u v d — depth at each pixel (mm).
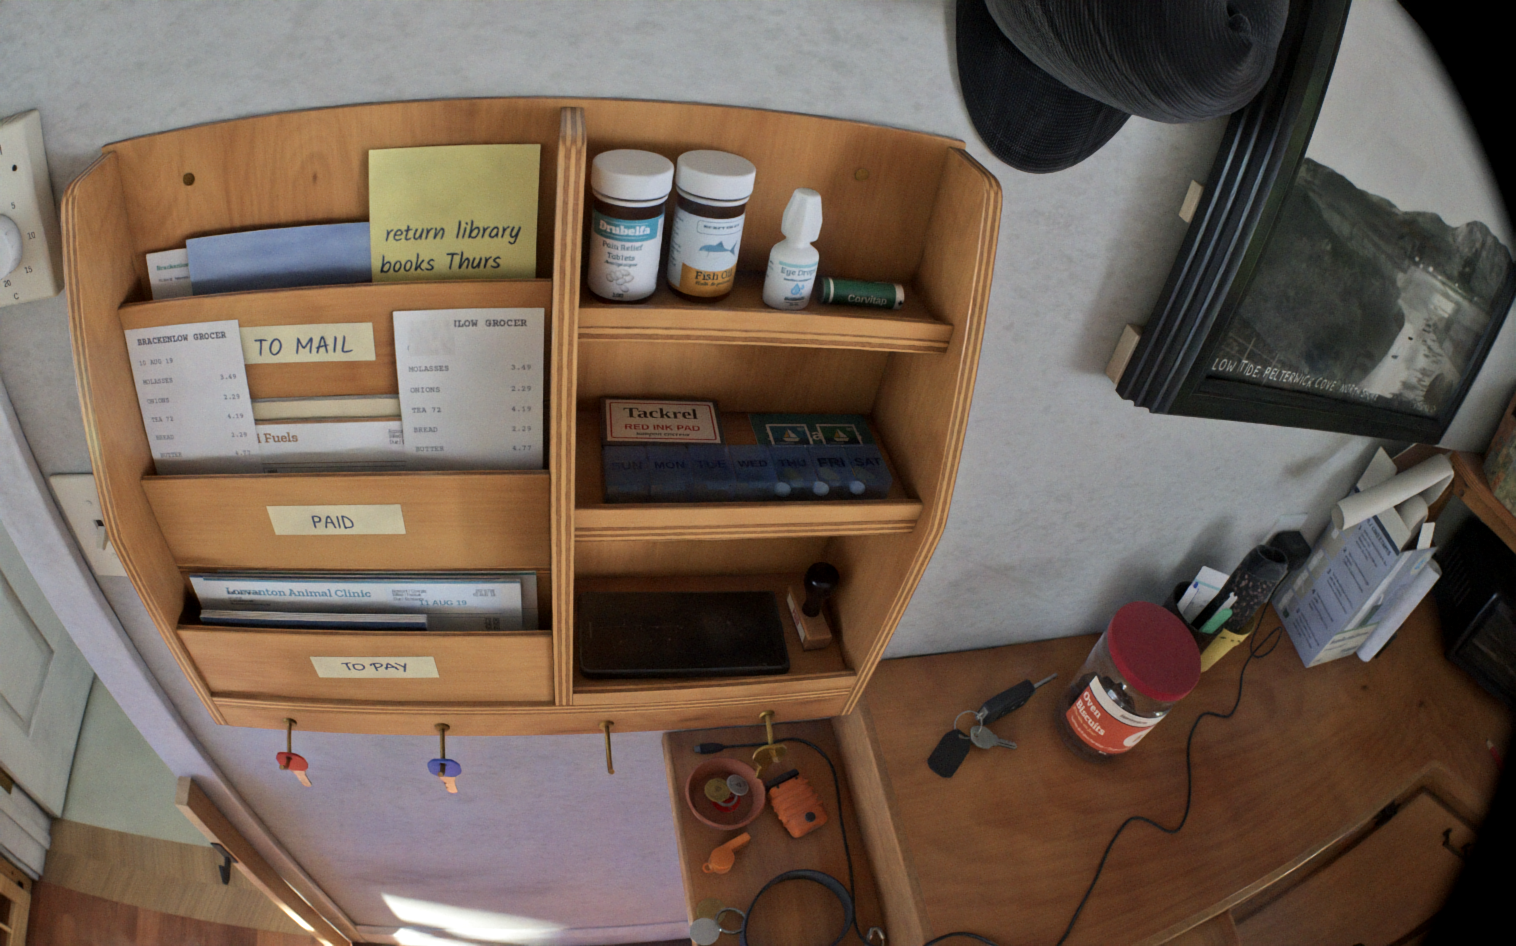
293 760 489
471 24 323
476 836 951
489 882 1091
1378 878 796
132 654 592
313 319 376
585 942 1372
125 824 1330
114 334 341
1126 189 431
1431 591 950
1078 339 515
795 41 354
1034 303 489
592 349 463
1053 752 694
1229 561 780
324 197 365
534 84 352
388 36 318
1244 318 457
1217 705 747
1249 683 774
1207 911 556
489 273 401
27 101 269
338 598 460
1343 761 684
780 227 424
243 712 487
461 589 471
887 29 352
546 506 445
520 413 429
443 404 418
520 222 389
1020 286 478
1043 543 677
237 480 396
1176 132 401
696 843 709
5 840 1034
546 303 397
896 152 398
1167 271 480
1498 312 474
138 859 1277
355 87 333
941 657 770
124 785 1399
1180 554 742
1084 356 527
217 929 1228
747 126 379
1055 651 789
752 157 392
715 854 685
